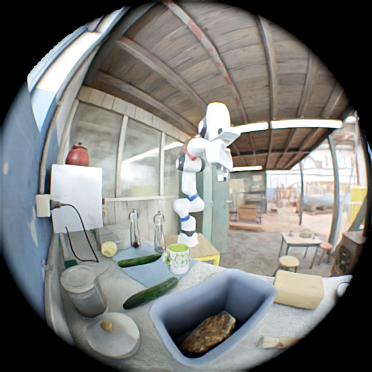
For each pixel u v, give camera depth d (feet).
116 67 2.024
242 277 0.646
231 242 7.903
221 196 5.884
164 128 5.062
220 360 0.198
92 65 1.440
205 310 0.558
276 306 0.521
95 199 1.571
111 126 5.178
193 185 2.983
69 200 1.232
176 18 0.763
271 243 6.650
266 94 2.915
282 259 3.319
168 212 5.320
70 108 1.904
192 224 2.964
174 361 0.218
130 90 2.983
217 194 5.881
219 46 1.513
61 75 0.477
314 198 10.960
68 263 0.927
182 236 2.996
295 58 0.924
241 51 1.508
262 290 0.483
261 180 17.303
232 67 2.167
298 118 3.116
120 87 2.669
